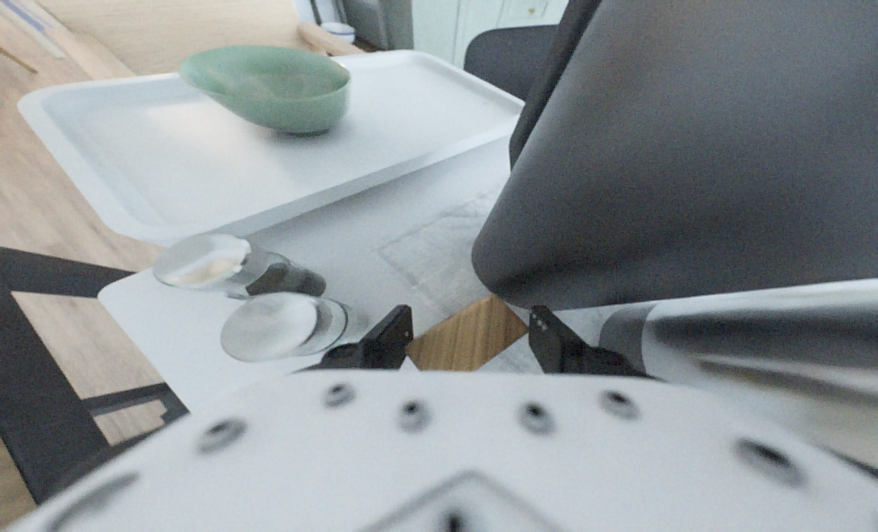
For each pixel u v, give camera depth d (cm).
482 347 10.0
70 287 24.3
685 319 12.6
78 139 16.4
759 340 9.3
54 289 23.5
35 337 16.9
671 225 5.2
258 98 20.4
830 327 8.0
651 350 13.1
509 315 10.8
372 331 8.0
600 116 5.1
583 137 5.7
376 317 16.9
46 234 82.4
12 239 79.8
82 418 14.9
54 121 16.1
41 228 83.2
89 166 14.5
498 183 27.0
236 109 16.0
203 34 31.7
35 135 104.4
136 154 17.0
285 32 36.5
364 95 26.3
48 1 23.8
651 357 13.0
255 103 15.1
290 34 37.0
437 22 99.7
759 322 9.8
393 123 24.2
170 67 32.2
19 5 159.6
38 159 98.1
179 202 15.4
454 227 22.5
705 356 10.7
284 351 8.1
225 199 16.1
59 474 12.4
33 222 83.9
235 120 20.7
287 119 16.9
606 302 11.1
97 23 26.4
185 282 8.8
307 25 37.2
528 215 9.1
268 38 35.8
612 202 5.8
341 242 19.8
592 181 6.0
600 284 9.0
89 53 24.3
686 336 11.9
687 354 11.4
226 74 18.4
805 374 7.9
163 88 20.7
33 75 125.2
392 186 24.3
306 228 20.0
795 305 9.4
